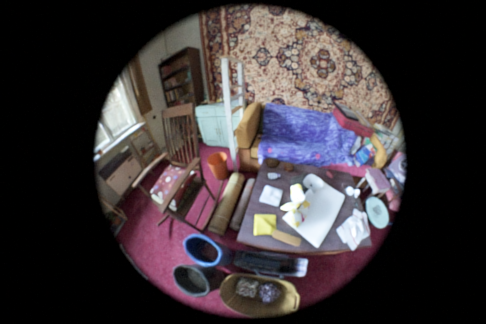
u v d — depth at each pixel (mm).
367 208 539
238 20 764
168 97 1655
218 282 437
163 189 694
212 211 1094
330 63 893
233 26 844
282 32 805
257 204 693
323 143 1213
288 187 779
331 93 1193
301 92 1370
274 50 1035
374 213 481
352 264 476
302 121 1261
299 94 1402
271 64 1201
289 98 1495
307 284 479
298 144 1227
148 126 1457
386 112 856
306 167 921
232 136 1161
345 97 1123
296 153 1115
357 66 723
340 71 908
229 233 941
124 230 694
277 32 821
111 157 828
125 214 872
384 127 901
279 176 844
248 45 1054
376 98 847
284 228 555
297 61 1064
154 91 1359
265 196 728
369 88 822
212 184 1417
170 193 558
